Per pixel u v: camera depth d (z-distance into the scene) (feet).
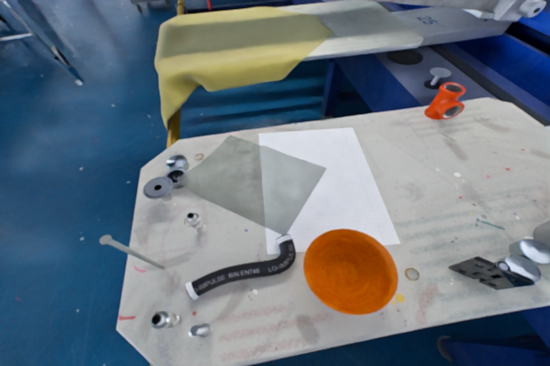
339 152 1.673
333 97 5.350
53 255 4.131
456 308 1.093
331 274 1.170
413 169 1.568
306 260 1.092
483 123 1.808
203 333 0.981
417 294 1.130
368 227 1.336
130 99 6.772
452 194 1.447
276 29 2.883
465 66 2.736
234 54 2.543
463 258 1.222
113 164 5.330
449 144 1.691
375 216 1.375
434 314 1.080
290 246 1.207
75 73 7.690
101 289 3.777
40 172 5.253
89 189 4.940
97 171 5.223
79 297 3.721
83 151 5.599
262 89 6.858
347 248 1.211
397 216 1.372
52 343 3.389
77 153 5.566
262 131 1.821
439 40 2.968
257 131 1.823
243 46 2.647
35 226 4.473
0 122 6.304
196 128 5.952
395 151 1.665
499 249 1.245
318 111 6.204
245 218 1.393
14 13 5.663
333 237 1.191
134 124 6.120
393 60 2.881
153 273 1.221
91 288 3.791
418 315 1.079
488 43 3.294
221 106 6.446
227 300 1.138
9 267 4.039
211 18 3.129
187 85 2.554
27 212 4.658
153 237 1.338
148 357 1.023
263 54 2.497
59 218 4.557
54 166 5.346
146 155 5.462
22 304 3.698
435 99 1.767
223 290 1.165
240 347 1.027
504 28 3.000
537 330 1.763
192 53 2.586
